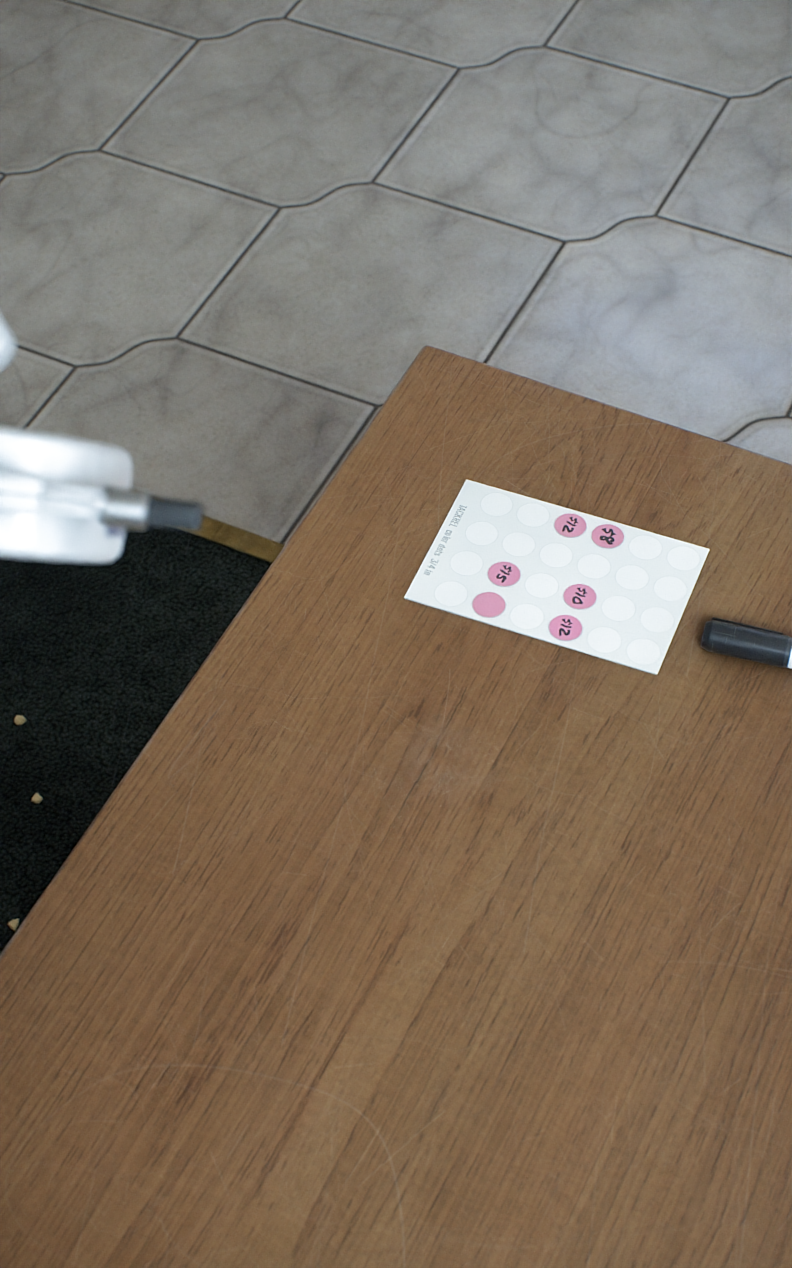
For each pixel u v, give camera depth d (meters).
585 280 2.486
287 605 1.216
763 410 2.349
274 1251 0.974
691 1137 1.007
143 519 0.596
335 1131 1.011
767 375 2.383
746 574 1.226
